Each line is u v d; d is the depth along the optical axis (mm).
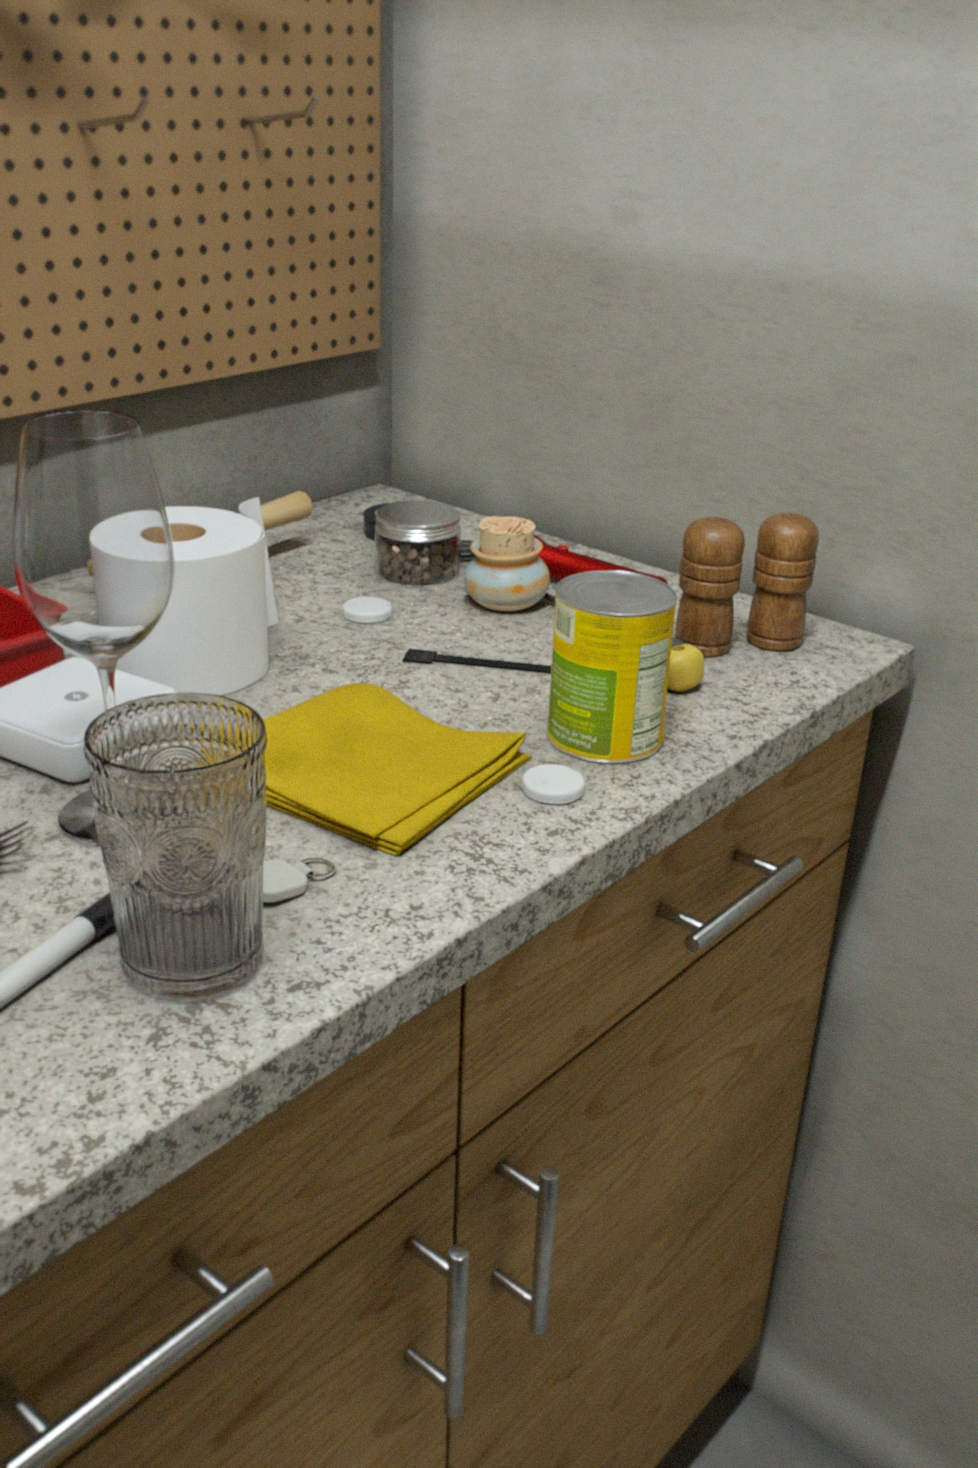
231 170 1123
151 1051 620
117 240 1065
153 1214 632
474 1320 920
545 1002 852
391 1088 750
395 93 1254
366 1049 720
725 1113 1155
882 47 964
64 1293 603
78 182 1024
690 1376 1311
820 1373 1439
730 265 1094
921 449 1041
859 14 967
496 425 1304
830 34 984
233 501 1267
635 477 1220
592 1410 1142
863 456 1073
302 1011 649
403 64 1237
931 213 979
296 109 1153
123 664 935
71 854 763
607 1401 1162
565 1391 1083
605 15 1093
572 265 1190
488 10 1161
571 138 1150
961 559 1049
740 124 1050
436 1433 931
